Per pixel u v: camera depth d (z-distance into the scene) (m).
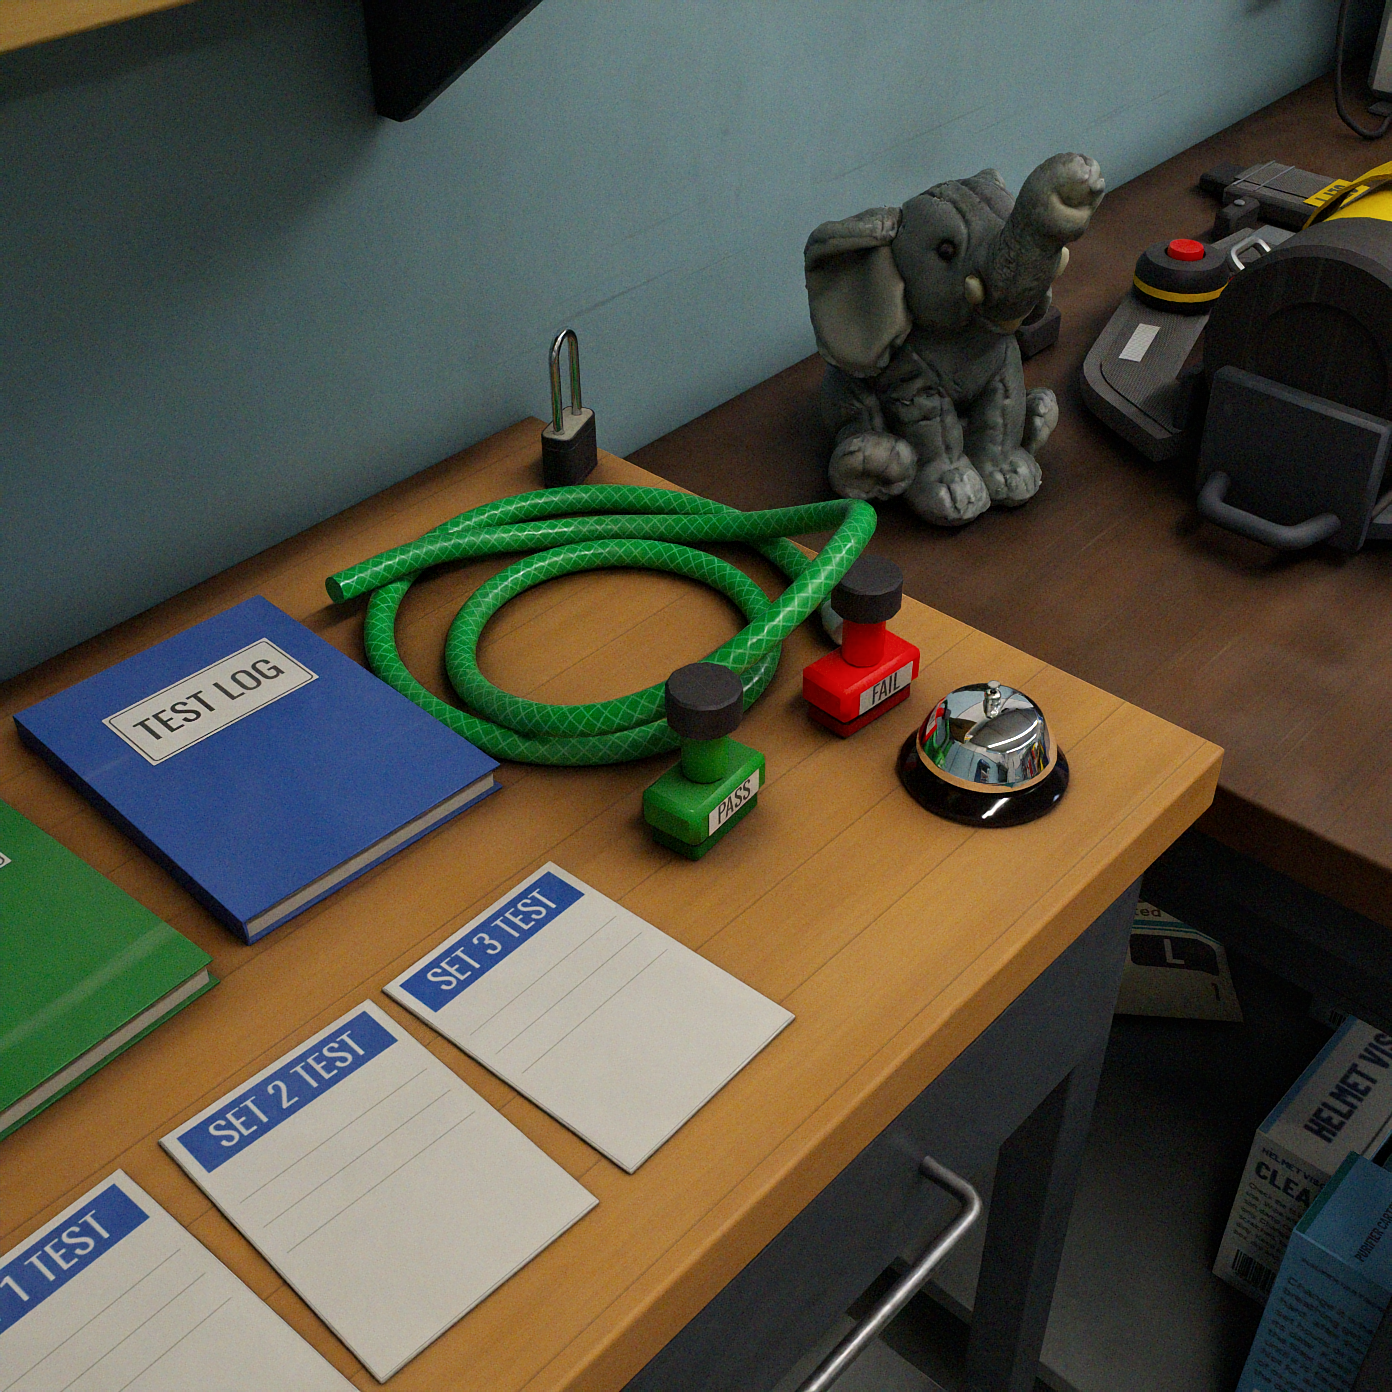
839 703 0.855
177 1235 0.646
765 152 1.211
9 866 0.785
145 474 0.934
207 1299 0.625
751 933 0.768
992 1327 1.176
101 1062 0.713
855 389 1.159
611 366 1.185
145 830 0.803
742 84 1.162
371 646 0.916
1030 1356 1.200
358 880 0.798
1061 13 1.419
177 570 0.979
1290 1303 1.235
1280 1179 1.355
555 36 1.020
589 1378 0.613
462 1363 0.607
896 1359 1.359
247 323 0.942
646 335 1.199
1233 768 0.959
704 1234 0.647
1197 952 1.727
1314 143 1.694
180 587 0.985
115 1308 0.623
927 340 1.111
